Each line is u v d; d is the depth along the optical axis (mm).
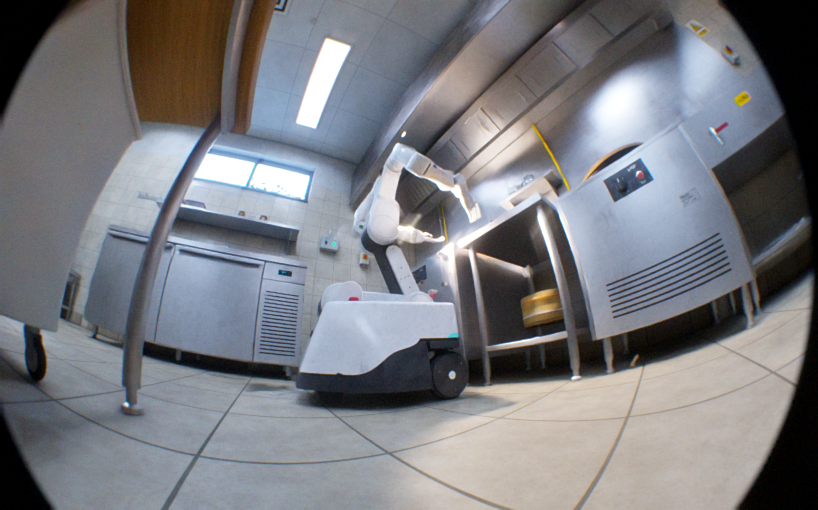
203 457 179
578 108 1273
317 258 2479
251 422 392
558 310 971
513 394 697
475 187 2339
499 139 1913
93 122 127
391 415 589
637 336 840
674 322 642
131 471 70
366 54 1759
